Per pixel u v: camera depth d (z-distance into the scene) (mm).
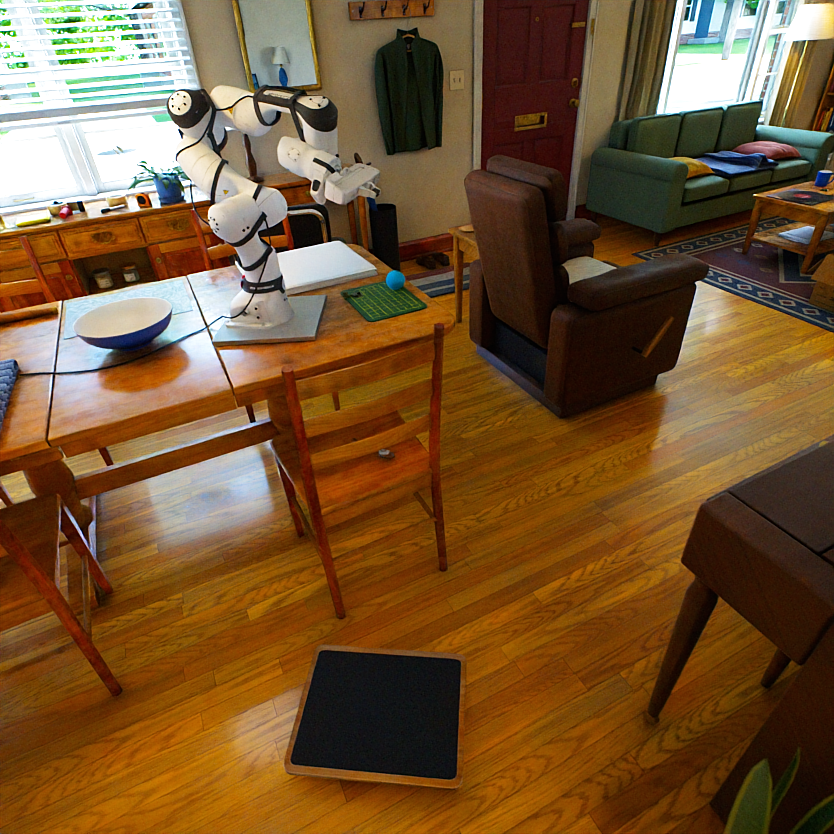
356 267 2112
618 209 4498
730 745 1387
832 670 860
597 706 1483
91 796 1370
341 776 1314
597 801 1304
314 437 1788
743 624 1656
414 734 1382
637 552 1898
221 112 1586
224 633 1725
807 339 3026
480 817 1290
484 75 3930
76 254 3006
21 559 1249
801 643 897
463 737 1371
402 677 1505
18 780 1409
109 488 1997
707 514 997
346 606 1782
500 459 2338
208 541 2045
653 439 2392
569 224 2876
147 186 3413
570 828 1264
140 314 1803
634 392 2695
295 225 2677
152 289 2106
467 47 3775
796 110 5384
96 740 1480
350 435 1787
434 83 3742
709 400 2607
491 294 2671
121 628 1760
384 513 2114
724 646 1603
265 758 1421
